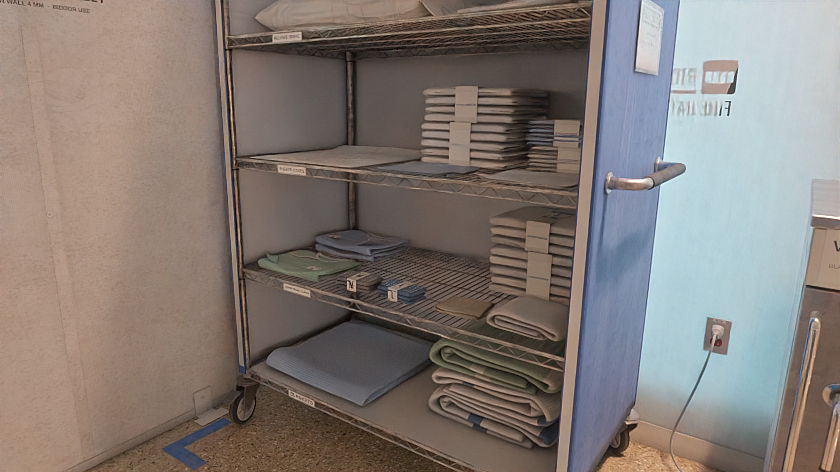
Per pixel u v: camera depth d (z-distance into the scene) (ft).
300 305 7.261
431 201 6.985
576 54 5.614
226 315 6.886
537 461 4.884
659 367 6.012
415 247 7.216
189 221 6.285
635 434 6.283
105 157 5.423
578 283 3.896
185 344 6.467
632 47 3.962
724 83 5.173
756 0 4.906
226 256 6.763
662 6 4.512
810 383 3.135
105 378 5.732
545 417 4.956
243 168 5.889
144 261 5.913
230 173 5.968
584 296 3.893
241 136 6.135
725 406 5.685
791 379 3.323
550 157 5.030
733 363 5.569
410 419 5.520
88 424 5.644
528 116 5.362
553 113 5.871
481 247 6.686
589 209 3.754
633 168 4.451
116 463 5.802
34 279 5.051
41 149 4.945
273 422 6.611
